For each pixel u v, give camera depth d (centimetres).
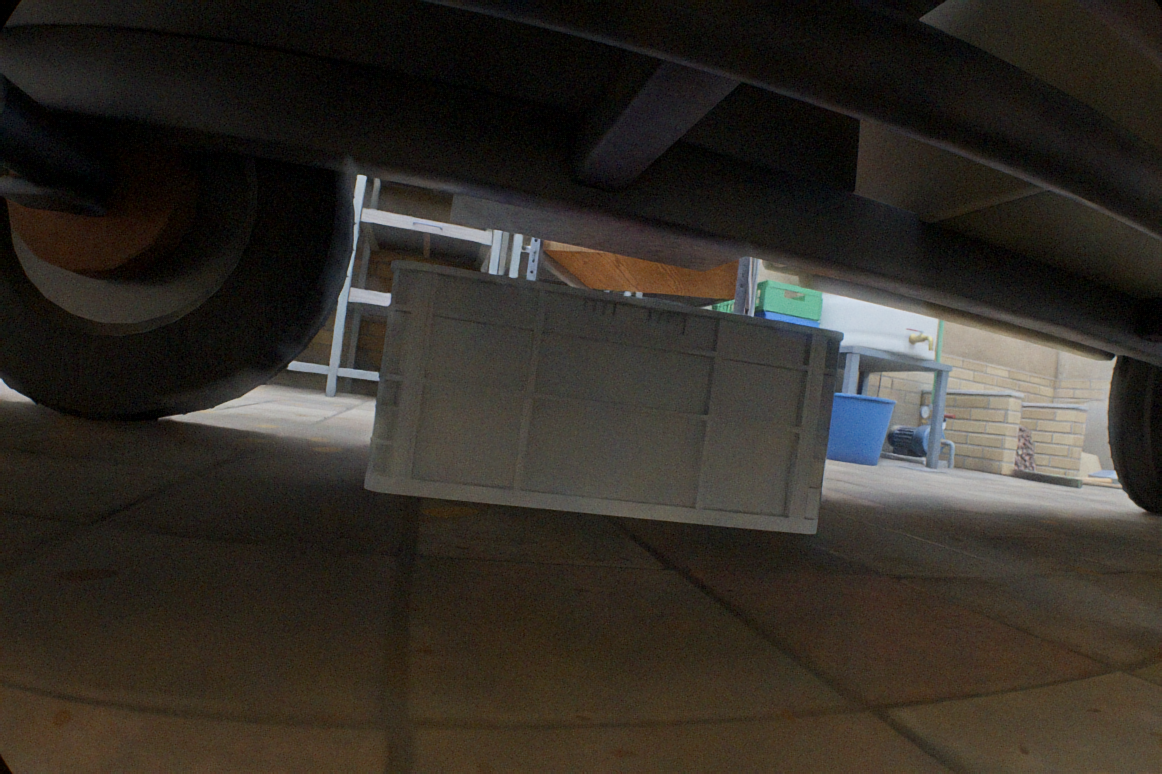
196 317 73.3
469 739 18.6
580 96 64.7
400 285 57.1
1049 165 35.4
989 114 32.2
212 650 21.3
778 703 23.7
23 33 48.3
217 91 54.7
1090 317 88.7
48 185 53.3
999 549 66.8
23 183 52.5
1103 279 87.0
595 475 61.0
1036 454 327.8
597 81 65.2
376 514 47.5
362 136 58.7
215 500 43.6
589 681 23.9
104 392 70.4
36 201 54.5
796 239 72.6
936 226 78.8
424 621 27.6
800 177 73.0
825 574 46.8
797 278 324.2
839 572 47.8
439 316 57.4
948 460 294.6
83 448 53.7
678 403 62.4
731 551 51.1
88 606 22.4
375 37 58.6
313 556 34.6
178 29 53.2
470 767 17.1
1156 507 140.0
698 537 54.9
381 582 32.0
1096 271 84.0
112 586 24.9
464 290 58.5
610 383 61.1
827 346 65.5
